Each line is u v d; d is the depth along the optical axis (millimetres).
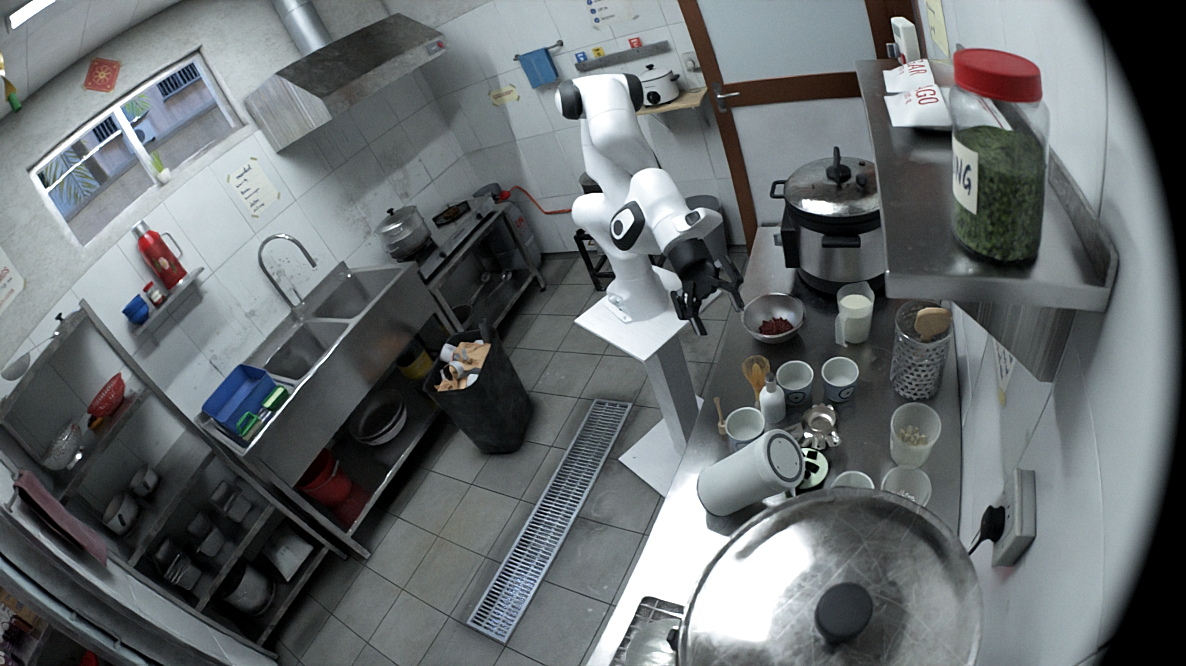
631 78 1082
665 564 862
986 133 250
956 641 206
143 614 1203
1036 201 213
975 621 209
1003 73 177
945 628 217
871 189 953
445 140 3256
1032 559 278
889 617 244
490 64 2757
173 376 1991
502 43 2610
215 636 1616
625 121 986
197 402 2093
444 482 2429
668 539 899
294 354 2415
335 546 2382
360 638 1892
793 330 1053
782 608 292
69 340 1563
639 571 874
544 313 3159
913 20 1339
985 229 255
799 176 1113
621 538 1815
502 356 2318
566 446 2284
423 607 1915
